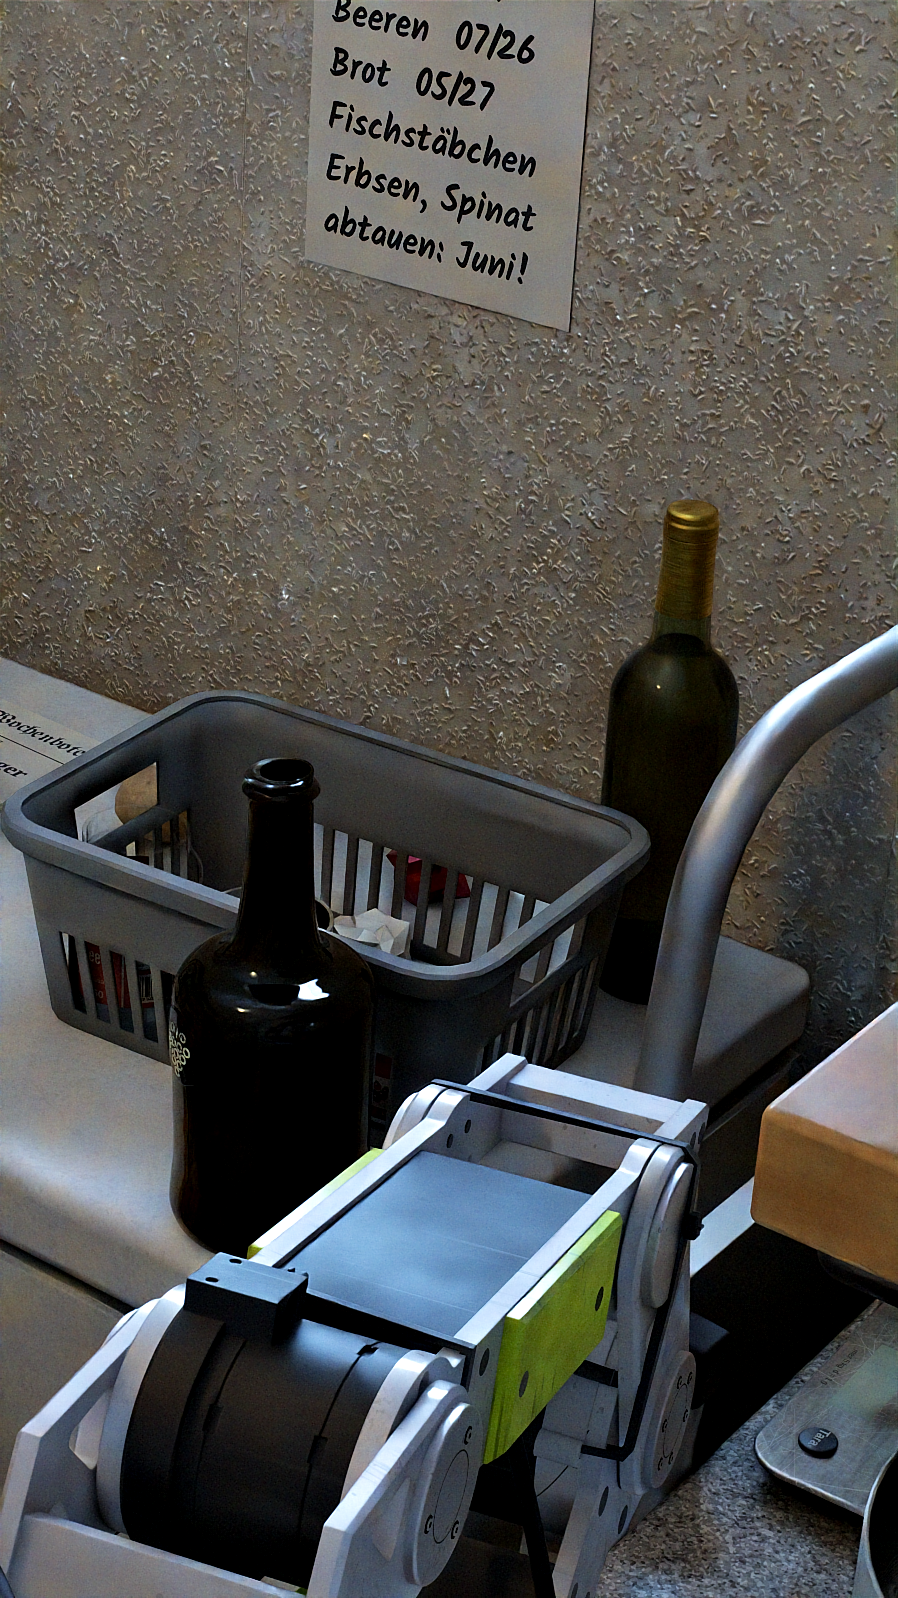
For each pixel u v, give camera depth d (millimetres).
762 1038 1828
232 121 2013
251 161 2015
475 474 1994
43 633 2289
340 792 1836
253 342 2068
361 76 1936
